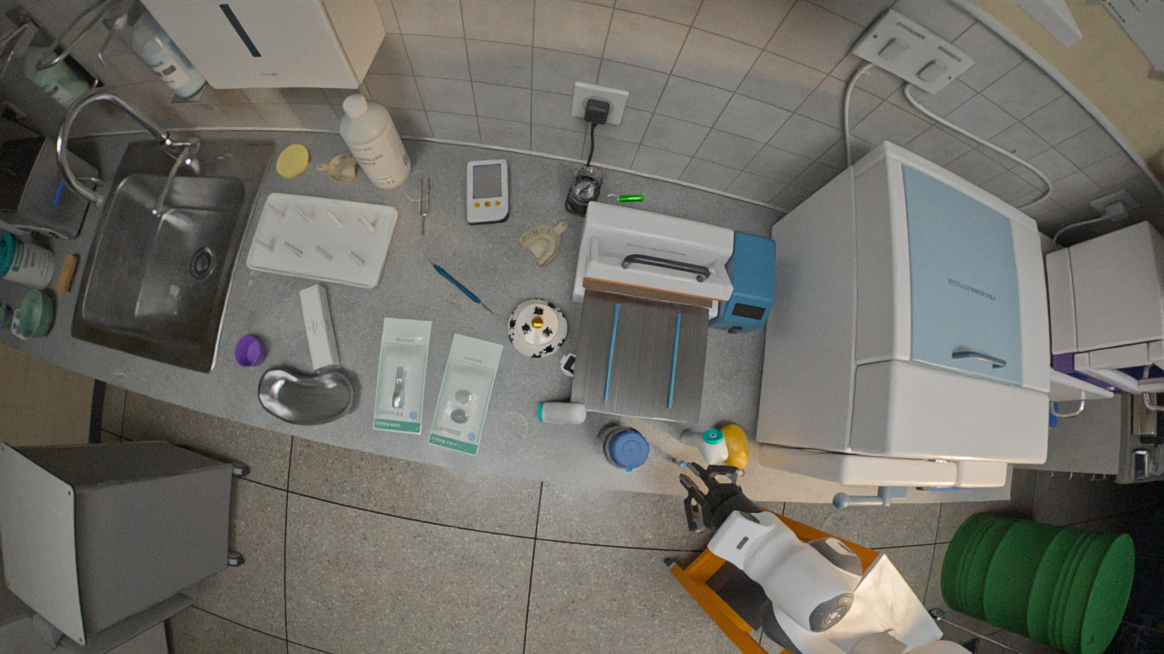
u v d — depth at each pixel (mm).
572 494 1654
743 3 438
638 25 499
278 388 697
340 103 677
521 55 571
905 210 540
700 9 459
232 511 1360
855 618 865
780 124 659
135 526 781
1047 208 656
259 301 705
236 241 702
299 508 1432
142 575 782
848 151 673
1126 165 450
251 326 697
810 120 633
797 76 544
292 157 731
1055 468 1608
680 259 793
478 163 790
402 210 783
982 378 552
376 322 752
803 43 481
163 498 918
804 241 764
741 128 690
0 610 376
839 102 575
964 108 503
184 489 1025
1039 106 437
